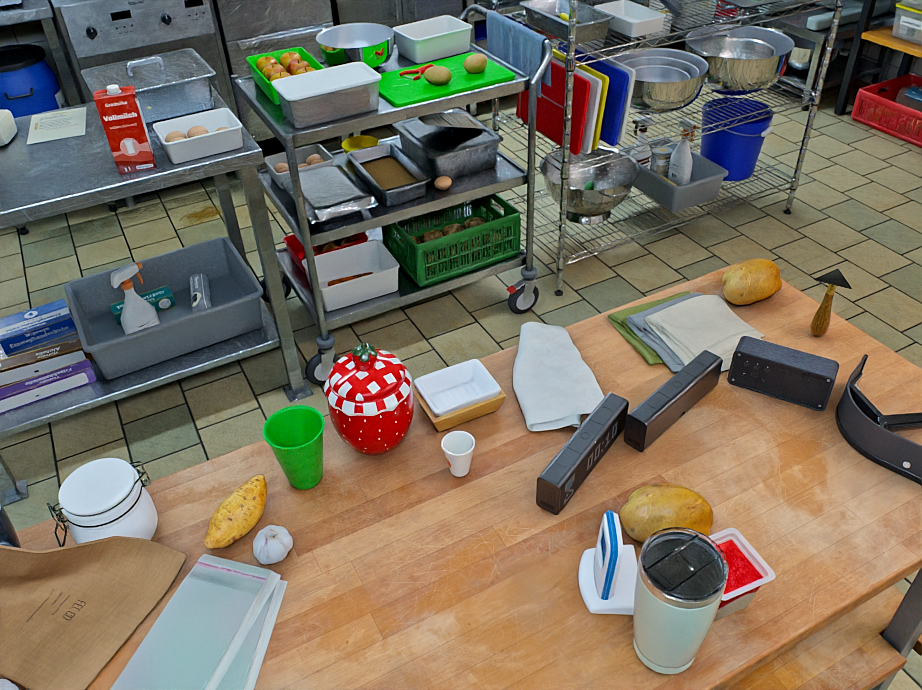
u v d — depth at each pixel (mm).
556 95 2667
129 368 2312
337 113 2205
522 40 2428
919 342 2651
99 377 2314
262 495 1062
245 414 2494
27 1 3061
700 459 1139
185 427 2458
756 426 1186
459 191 2479
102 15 3077
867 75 4238
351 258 2674
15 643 941
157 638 920
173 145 1932
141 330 2253
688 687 876
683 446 1160
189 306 2572
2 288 3110
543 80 2446
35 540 1067
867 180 3545
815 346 1327
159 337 2302
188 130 2026
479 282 3022
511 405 1241
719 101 2991
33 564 933
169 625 933
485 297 2944
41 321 2432
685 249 3152
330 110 2167
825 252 3099
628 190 2831
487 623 946
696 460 1137
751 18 4261
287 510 1093
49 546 1059
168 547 1014
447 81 2289
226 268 2700
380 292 2581
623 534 1041
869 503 1066
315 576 1007
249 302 2392
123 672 889
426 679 894
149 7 3140
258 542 1007
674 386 1171
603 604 945
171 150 1938
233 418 2482
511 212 2694
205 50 3349
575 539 1037
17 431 2174
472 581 993
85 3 3028
